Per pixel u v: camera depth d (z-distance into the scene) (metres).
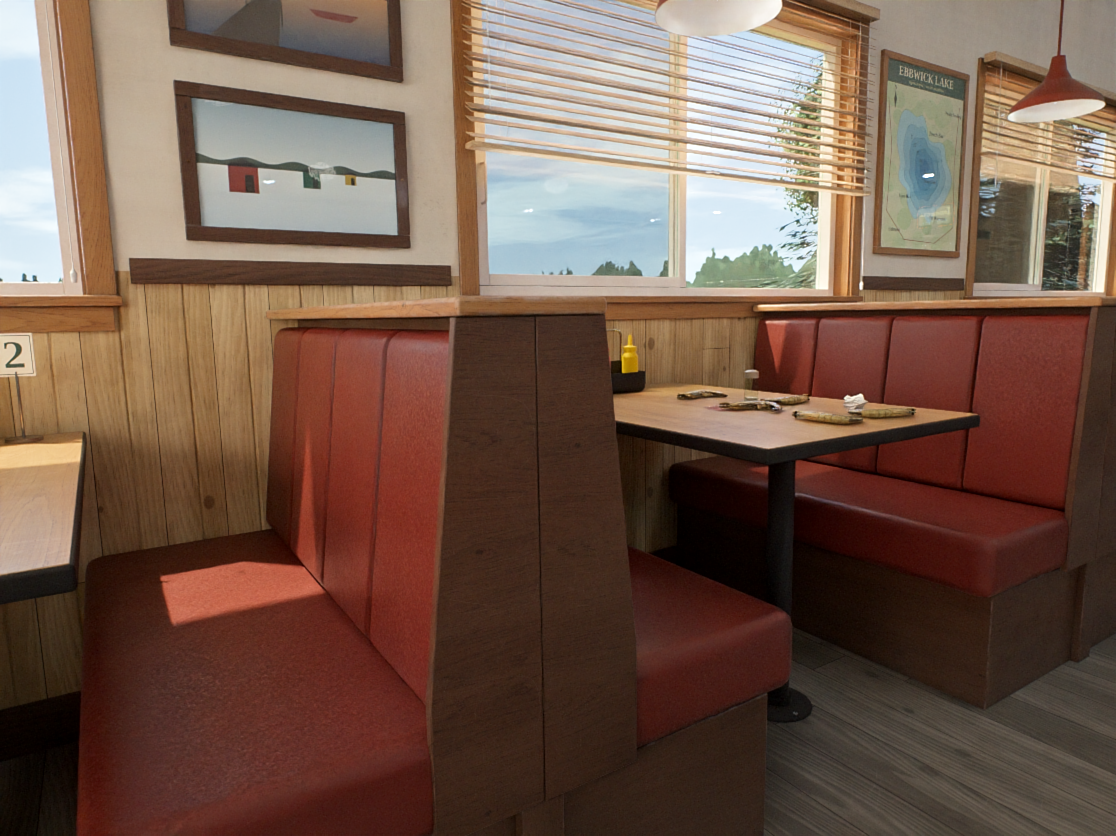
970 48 3.466
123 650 1.206
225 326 1.829
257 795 0.842
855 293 3.165
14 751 1.668
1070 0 3.930
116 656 1.185
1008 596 1.807
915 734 1.710
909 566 1.877
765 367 2.789
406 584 1.048
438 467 0.963
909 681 1.954
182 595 1.445
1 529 0.885
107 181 1.663
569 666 1.044
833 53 2.849
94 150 1.631
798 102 2.813
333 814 0.878
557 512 1.004
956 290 3.616
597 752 1.090
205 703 1.036
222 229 1.783
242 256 1.834
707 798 1.275
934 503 2.038
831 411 1.803
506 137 2.160
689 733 1.232
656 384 2.558
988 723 1.750
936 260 3.498
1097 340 1.869
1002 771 1.567
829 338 2.550
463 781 0.967
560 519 1.008
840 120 2.912
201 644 1.225
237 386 1.860
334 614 1.341
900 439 1.549
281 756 0.907
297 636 1.250
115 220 1.679
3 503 1.013
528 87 2.187
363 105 1.956
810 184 2.851
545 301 0.950
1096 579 2.091
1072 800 1.471
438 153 2.085
